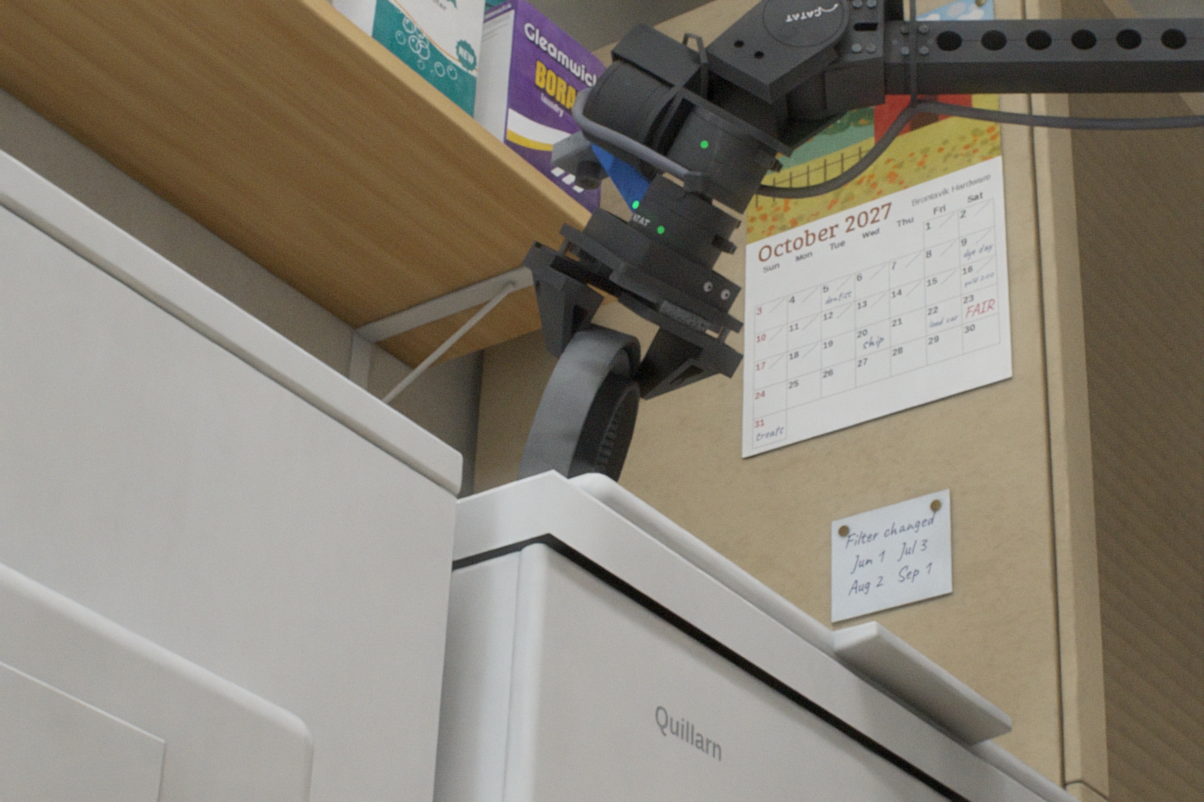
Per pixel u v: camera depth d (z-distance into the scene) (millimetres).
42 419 896
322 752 976
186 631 930
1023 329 1956
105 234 949
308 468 1017
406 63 1935
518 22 2099
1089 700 1798
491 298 2146
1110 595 1896
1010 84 1447
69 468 901
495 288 2131
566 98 2125
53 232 927
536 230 2057
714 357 1449
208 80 1891
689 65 1438
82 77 1892
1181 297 2221
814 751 1253
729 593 1217
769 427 2071
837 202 2138
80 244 936
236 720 889
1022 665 1818
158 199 2035
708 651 1194
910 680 1340
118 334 942
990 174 2045
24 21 1832
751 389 2103
